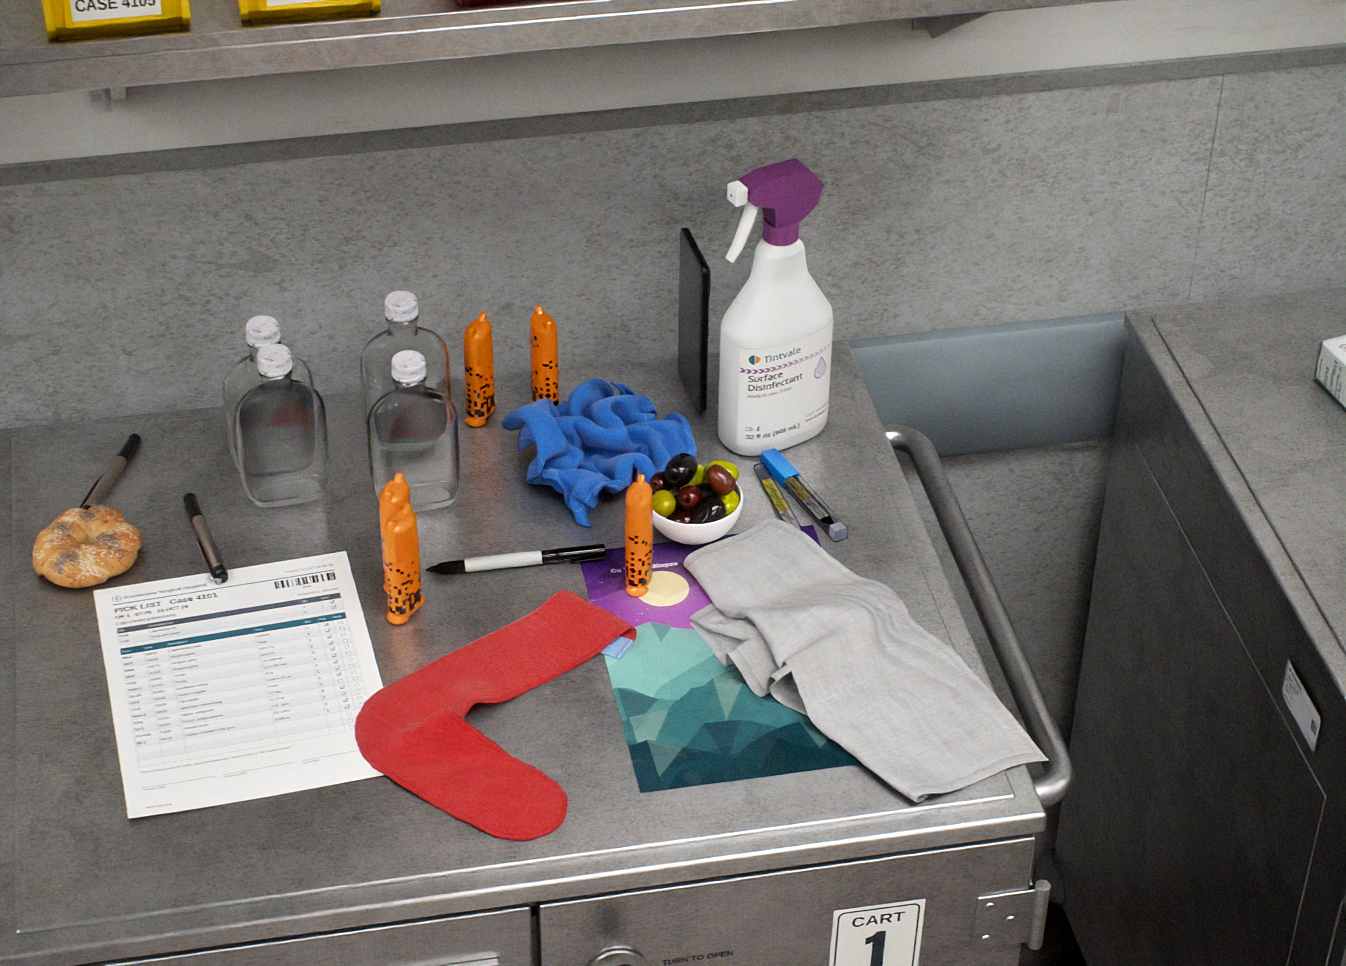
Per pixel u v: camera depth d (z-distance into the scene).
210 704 2.176
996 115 2.541
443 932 2.050
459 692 2.180
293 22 2.034
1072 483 2.849
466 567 2.302
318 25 2.009
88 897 2.012
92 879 2.026
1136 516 2.682
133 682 2.194
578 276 2.561
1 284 2.442
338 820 2.078
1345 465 2.443
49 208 2.403
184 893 2.016
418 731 2.131
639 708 2.179
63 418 2.545
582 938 2.085
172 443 2.445
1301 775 2.327
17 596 2.277
